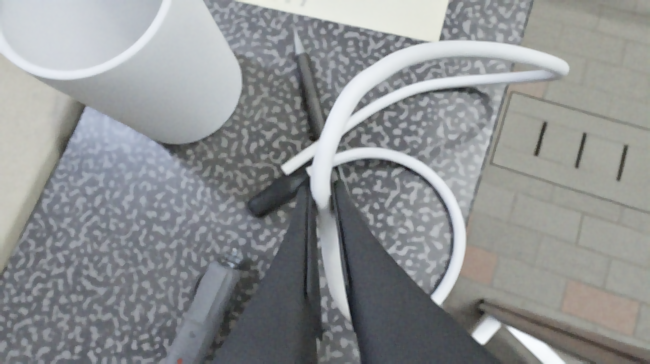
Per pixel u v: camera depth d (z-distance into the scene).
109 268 0.242
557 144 1.211
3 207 0.246
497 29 0.256
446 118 0.246
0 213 0.246
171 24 0.165
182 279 0.238
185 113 0.214
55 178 0.257
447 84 0.245
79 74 0.157
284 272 0.086
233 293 0.225
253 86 0.260
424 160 0.242
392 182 0.241
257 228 0.241
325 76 0.258
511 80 0.225
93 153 0.258
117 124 0.261
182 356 0.212
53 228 0.250
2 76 0.265
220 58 0.216
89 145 0.260
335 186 0.128
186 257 0.240
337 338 0.225
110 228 0.247
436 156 0.242
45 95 0.260
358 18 0.264
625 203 1.162
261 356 0.064
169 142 0.248
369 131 0.248
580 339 0.627
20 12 0.182
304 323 0.073
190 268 0.239
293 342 0.067
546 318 0.749
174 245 0.242
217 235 0.242
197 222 0.244
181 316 0.233
